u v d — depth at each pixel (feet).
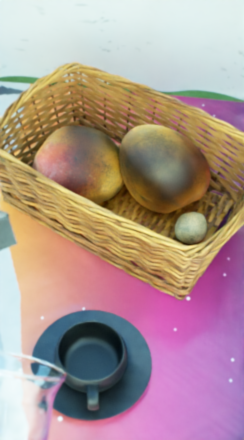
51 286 2.919
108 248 2.904
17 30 3.582
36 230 3.118
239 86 3.704
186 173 2.848
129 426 2.511
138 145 2.847
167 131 2.906
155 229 3.069
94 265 2.998
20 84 3.806
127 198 3.174
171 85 3.757
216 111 3.697
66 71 3.203
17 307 2.843
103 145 2.943
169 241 2.533
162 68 3.656
